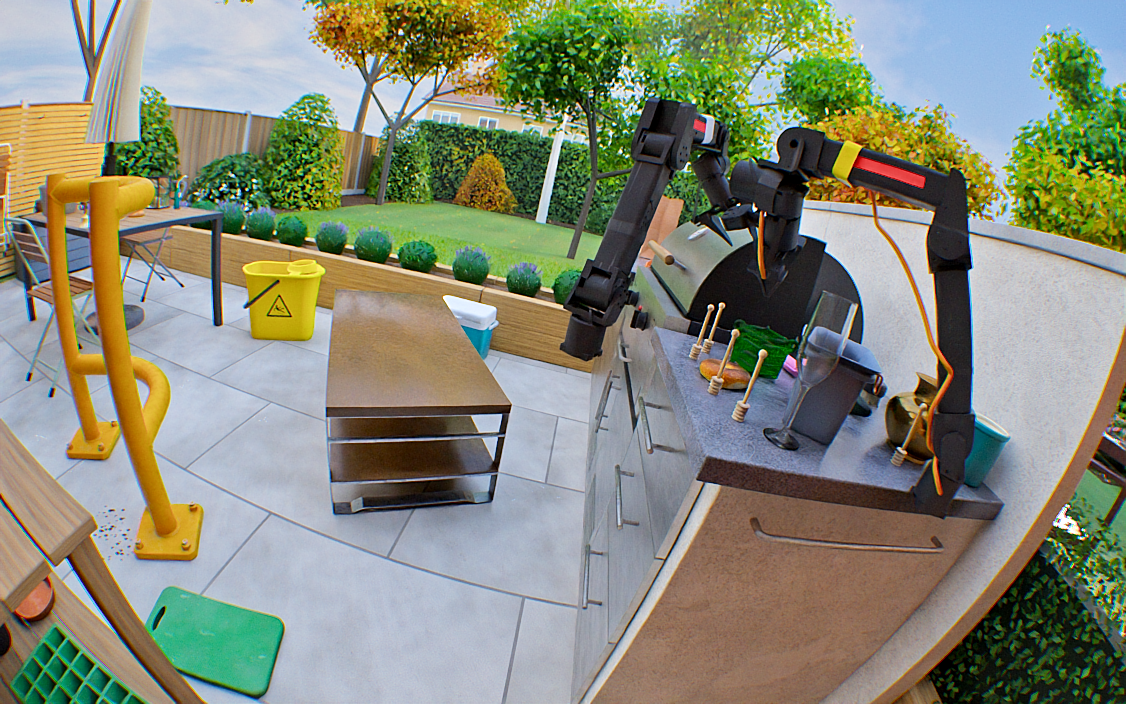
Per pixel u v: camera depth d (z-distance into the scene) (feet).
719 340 3.265
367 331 5.604
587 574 3.089
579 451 6.780
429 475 4.641
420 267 9.825
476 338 8.504
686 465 2.020
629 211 2.164
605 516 3.666
